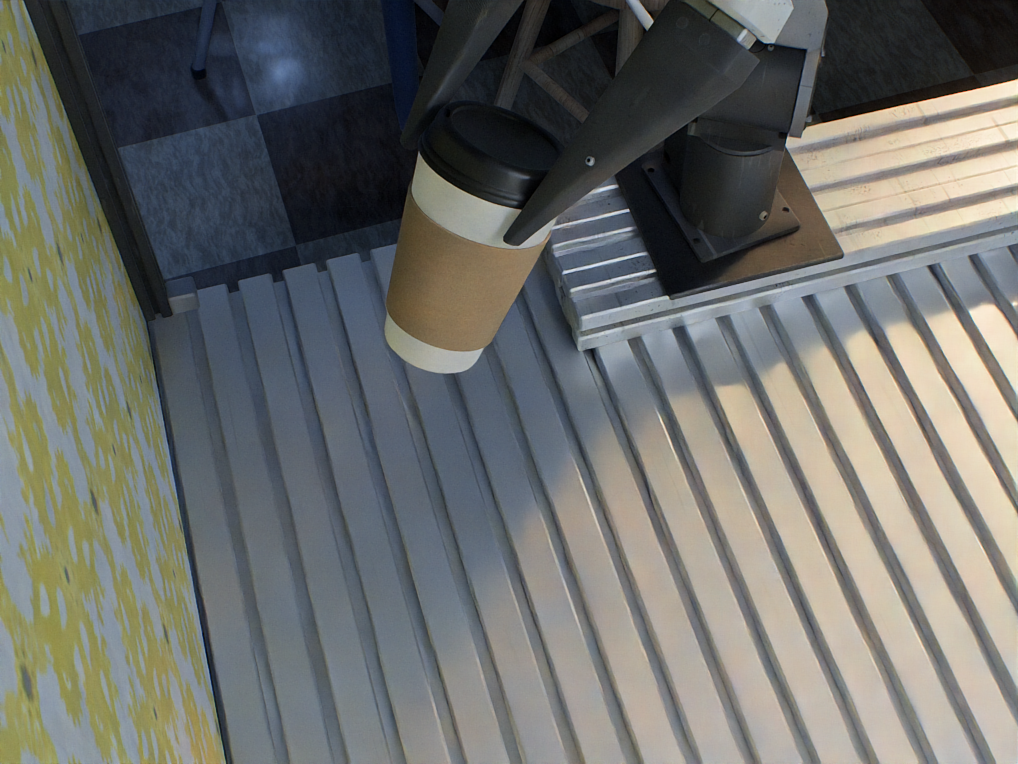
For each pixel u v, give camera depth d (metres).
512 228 0.539
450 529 0.900
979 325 0.969
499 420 0.931
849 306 0.980
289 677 0.832
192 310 1.001
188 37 2.452
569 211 0.979
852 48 2.415
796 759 0.800
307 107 2.351
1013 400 0.940
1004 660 0.832
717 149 0.887
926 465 0.907
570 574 0.881
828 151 1.008
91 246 0.775
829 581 0.862
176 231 2.204
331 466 0.915
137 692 0.565
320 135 2.315
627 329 0.954
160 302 0.966
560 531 0.887
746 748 0.816
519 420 0.945
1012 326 0.983
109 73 2.405
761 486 0.901
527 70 2.131
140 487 0.733
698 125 0.886
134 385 0.819
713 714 0.816
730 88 0.503
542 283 0.995
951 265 0.999
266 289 0.995
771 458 0.912
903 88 2.359
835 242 0.953
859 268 0.978
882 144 1.011
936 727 0.809
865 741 0.809
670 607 0.854
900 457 0.911
